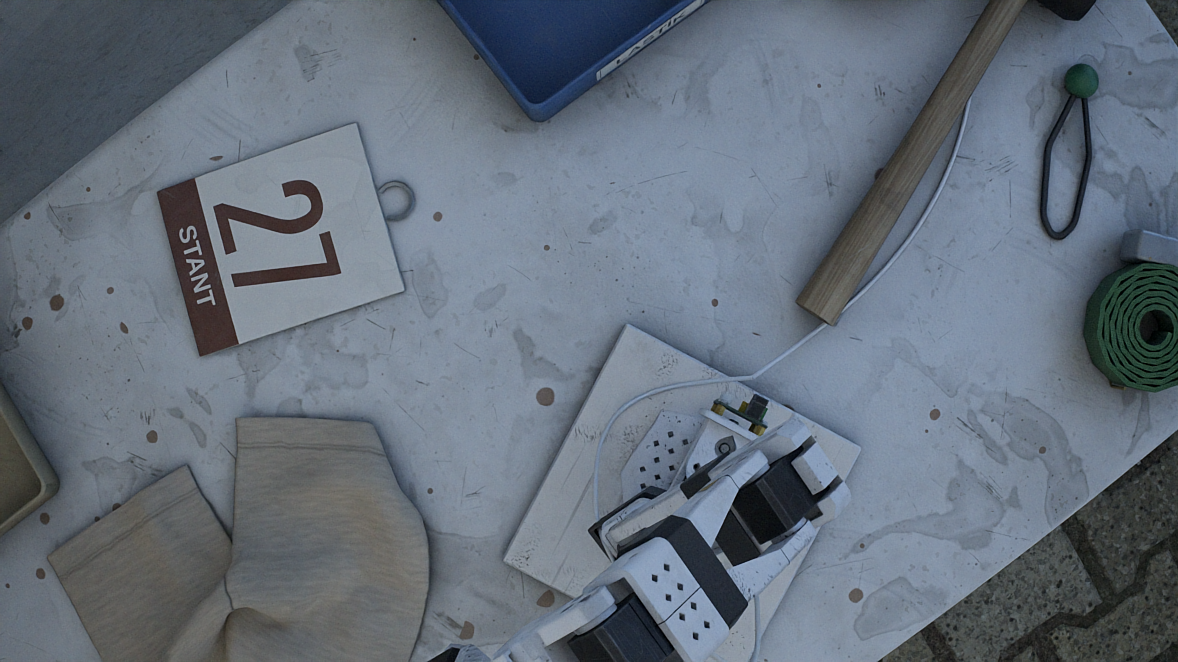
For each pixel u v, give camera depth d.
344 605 0.853
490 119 0.871
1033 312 0.865
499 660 0.528
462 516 0.861
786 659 0.857
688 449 0.837
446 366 0.865
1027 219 0.867
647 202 0.868
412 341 0.866
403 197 0.869
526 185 0.869
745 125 0.870
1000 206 0.867
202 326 0.862
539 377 0.864
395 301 0.867
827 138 0.869
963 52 0.839
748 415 0.779
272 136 0.871
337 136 0.866
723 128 0.870
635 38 0.822
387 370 0.865
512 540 0.851
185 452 0.864
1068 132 0.869
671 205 0.868
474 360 0.865
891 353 0.864
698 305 0.866
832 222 0.867
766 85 0.871
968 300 0.865
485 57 0.838
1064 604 1.592
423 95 0.871
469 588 0.860
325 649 0.848
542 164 0.869
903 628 0.858
